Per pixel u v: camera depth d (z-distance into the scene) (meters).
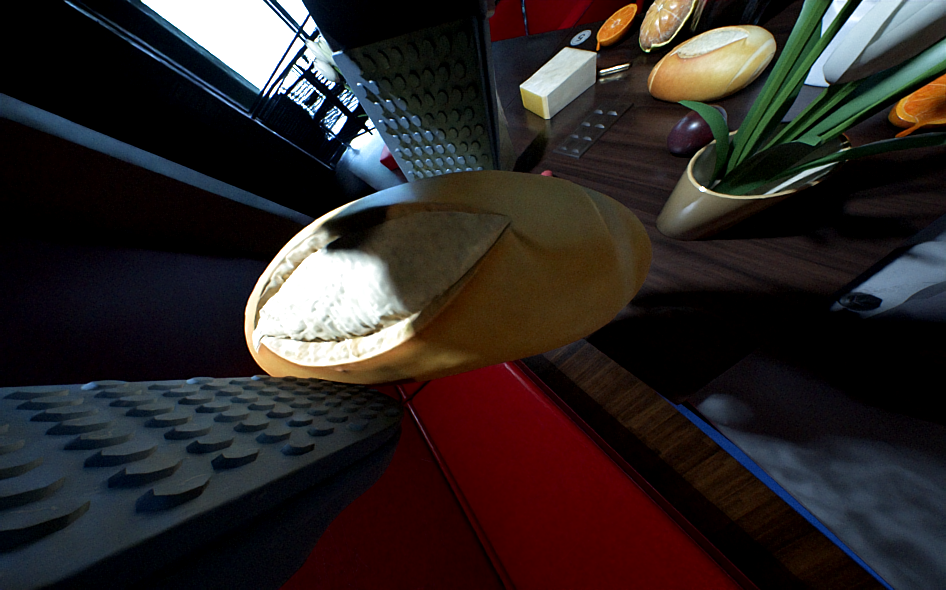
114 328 0.501
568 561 0.437
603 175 0.301
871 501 0.196
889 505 0.191
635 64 0.327
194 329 0.589
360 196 3.019
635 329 0.233
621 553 0.405
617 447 0.703
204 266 0.796
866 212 0.179
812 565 0.663
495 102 0.052
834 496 0.205
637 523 0.407
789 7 0.249
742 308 0.198
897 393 0.183
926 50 0.098
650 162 0.275
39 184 0.662
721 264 0.214
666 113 0.283
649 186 0.268
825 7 0.084
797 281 0.187
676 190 0.190
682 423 0.882
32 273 0.511
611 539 0.417
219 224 0.981
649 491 0.447
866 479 0.200
